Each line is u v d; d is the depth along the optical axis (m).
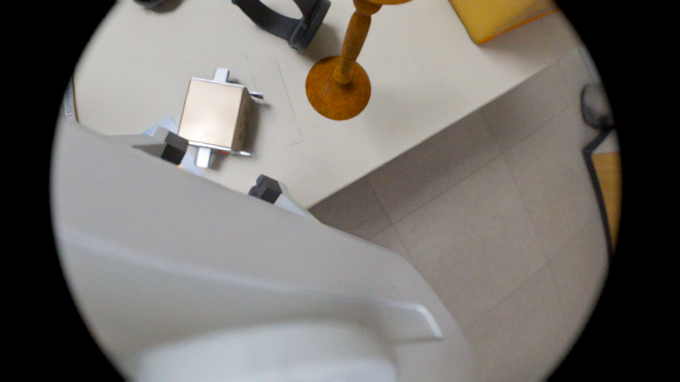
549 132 1.093
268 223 0.074
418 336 0.079
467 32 0.234
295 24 0.208
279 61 0.213
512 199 1.066
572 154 1.112
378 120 0.223
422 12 0.229
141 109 0.199
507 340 1.072
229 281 0.050
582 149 1.122
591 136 1.132
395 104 0.225
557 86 1.102
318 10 0.173
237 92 0.181
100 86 0.194
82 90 0.191
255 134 0.211
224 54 0.208
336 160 0.219
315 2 0.170
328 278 0.070
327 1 0.176
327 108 0.212
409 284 0.105
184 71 0.204
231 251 0.055
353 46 0.141
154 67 0.200
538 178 1.084
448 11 0.232
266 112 0.212
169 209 0.052
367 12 0.109
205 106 0.178
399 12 0.226
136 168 0.055
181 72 0.203
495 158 1.055
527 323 1.085
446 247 1.029
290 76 0.214
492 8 0.192
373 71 0.223
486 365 1.060
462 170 1.036
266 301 0.052
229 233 0.059
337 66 0.207
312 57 0.216
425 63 0.229
